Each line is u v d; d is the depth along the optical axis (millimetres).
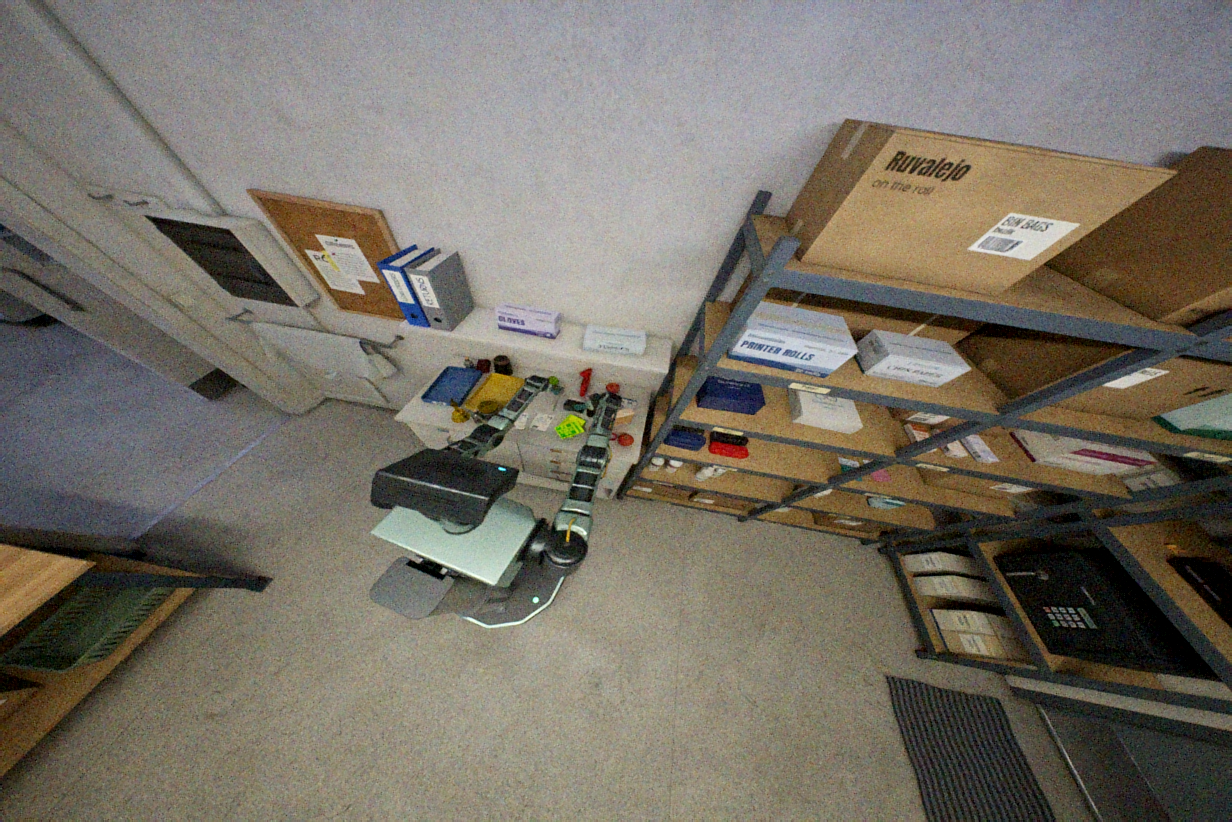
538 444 1351
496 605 1195
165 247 1379
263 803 1132
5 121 1018
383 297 1399
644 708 1405
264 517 1789
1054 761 1422
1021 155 453
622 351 1220
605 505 2048
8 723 1076
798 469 1420
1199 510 1013
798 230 712
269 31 735
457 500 515
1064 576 1269
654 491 1953
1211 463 1017
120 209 1244
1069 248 770
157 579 1148
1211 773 1121
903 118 687
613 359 1210
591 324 1351
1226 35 541
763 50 638
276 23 722
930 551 1946
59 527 1653
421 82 768
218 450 2038
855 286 609
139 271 1373
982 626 1480
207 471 1936
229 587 1407
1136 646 1070
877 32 597
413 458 588
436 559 639
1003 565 1455
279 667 1376
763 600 1756
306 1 685
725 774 1293
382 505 777
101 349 2526
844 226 572
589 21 644
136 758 1171
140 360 1897
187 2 717
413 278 1028
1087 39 567
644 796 1232
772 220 840
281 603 1530
